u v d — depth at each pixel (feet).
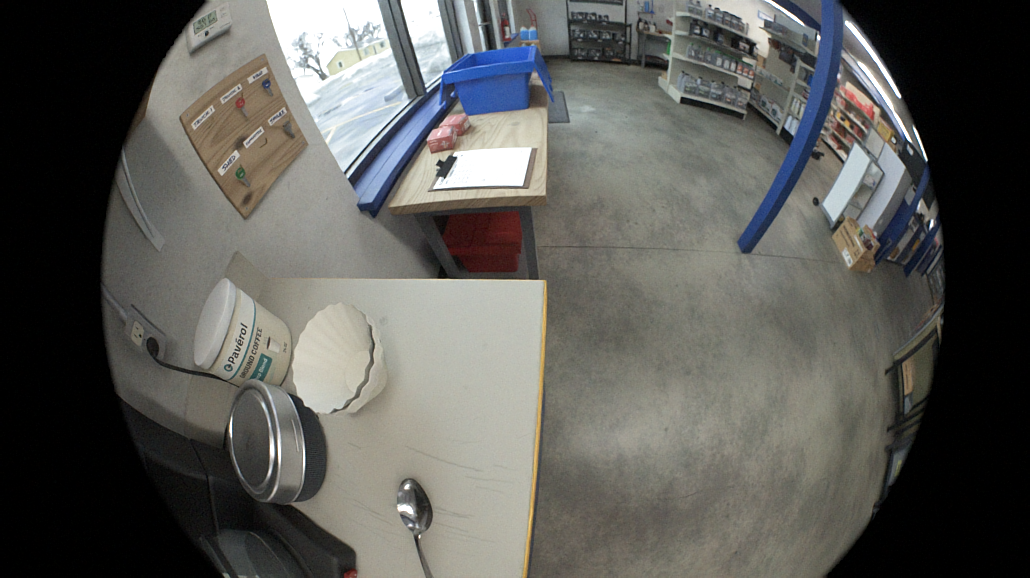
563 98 9.034
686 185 5.541
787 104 6.123
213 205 0.760
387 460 0.687
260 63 0.686
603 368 3.592
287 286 1.178
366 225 2.512
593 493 2.652
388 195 2.869
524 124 3.104
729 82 7.780
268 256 1.309
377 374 0.671
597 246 4.768
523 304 0.962
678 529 2.071
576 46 13.188
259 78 0.754
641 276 4.327
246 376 0.646
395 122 3.155
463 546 0.519
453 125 2.989
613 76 11.018
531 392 0.791
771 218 3.389
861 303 2.867
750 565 1.087
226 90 0.519
